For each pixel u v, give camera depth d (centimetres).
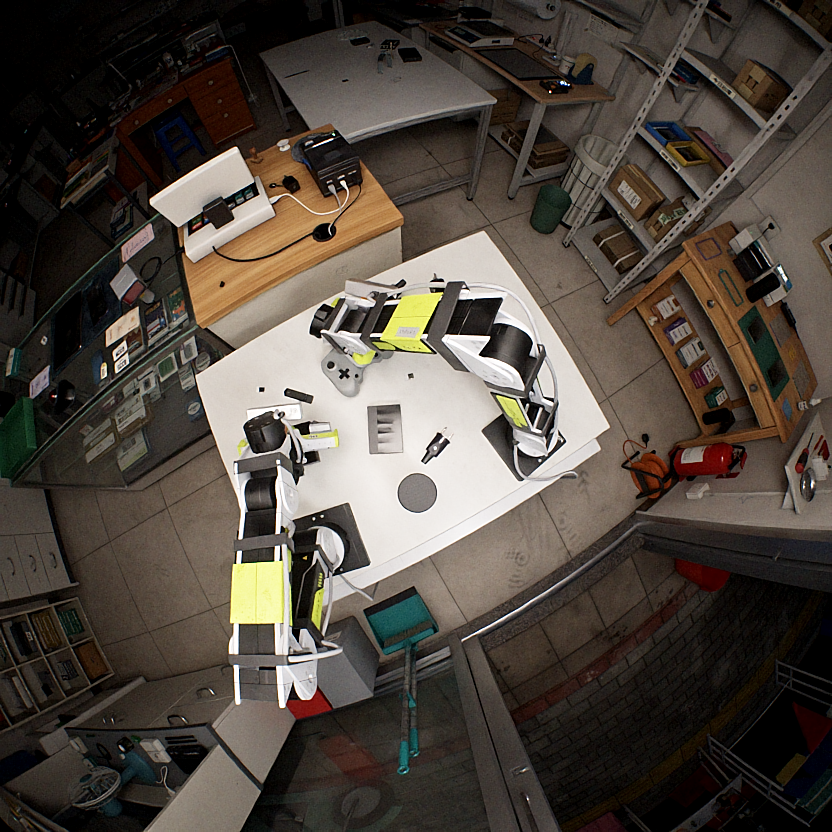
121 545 148.1
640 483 147.0
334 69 124.3
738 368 102.6
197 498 155.5
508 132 176.8
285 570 34.5
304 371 76.8
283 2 252.5
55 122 172.1
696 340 150.2
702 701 126.1
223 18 245.3
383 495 71.7
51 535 134.0
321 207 82.5
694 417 165.6
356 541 68.2
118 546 147.8
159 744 58.8
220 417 74.5
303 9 200.2
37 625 95.4
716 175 88.4
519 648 142.3
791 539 57.0
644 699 131.2
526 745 128.6
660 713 127.5
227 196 72.1
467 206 190.0
